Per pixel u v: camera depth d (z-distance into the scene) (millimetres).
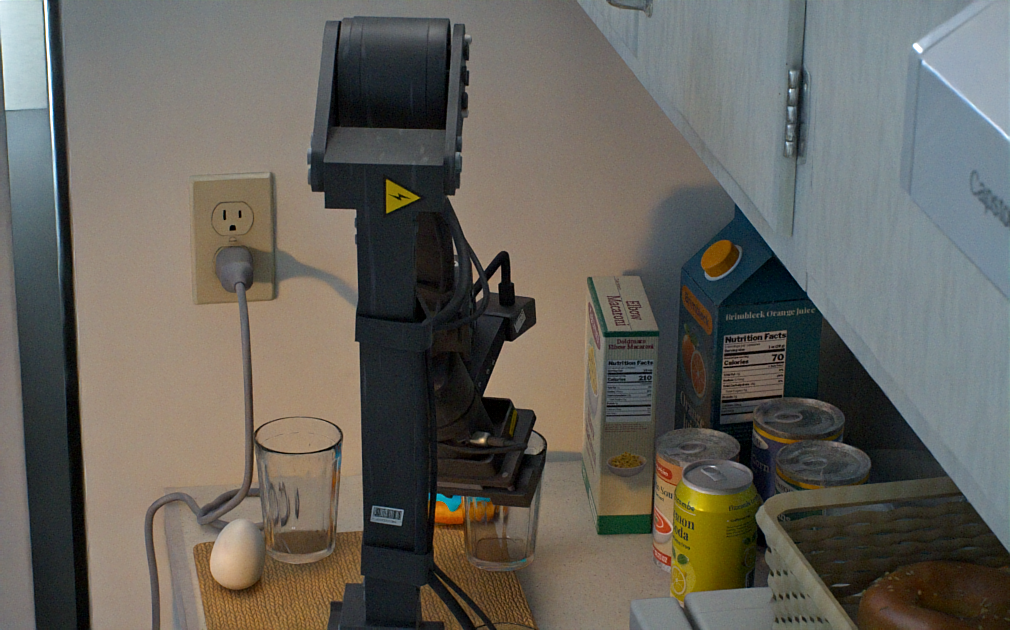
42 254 3105
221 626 2097
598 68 2261
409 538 1668
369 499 1654
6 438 2341
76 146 2201
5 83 3000
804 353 2263
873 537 1549
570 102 2267
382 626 1697
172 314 2273
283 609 2124
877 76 1349
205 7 2177
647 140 2294
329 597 2143
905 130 937
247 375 2183
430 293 1893
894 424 2309
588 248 2321
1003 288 853
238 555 2128
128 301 2261
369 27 1593
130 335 2273
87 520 2376
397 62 1581
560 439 2386
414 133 1565
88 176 2213
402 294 1577
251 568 2133
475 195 2283
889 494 1540
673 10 1748
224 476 2339
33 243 3098
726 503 2068
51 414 3182
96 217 2227
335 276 2287
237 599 2138
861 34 1370
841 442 2212
